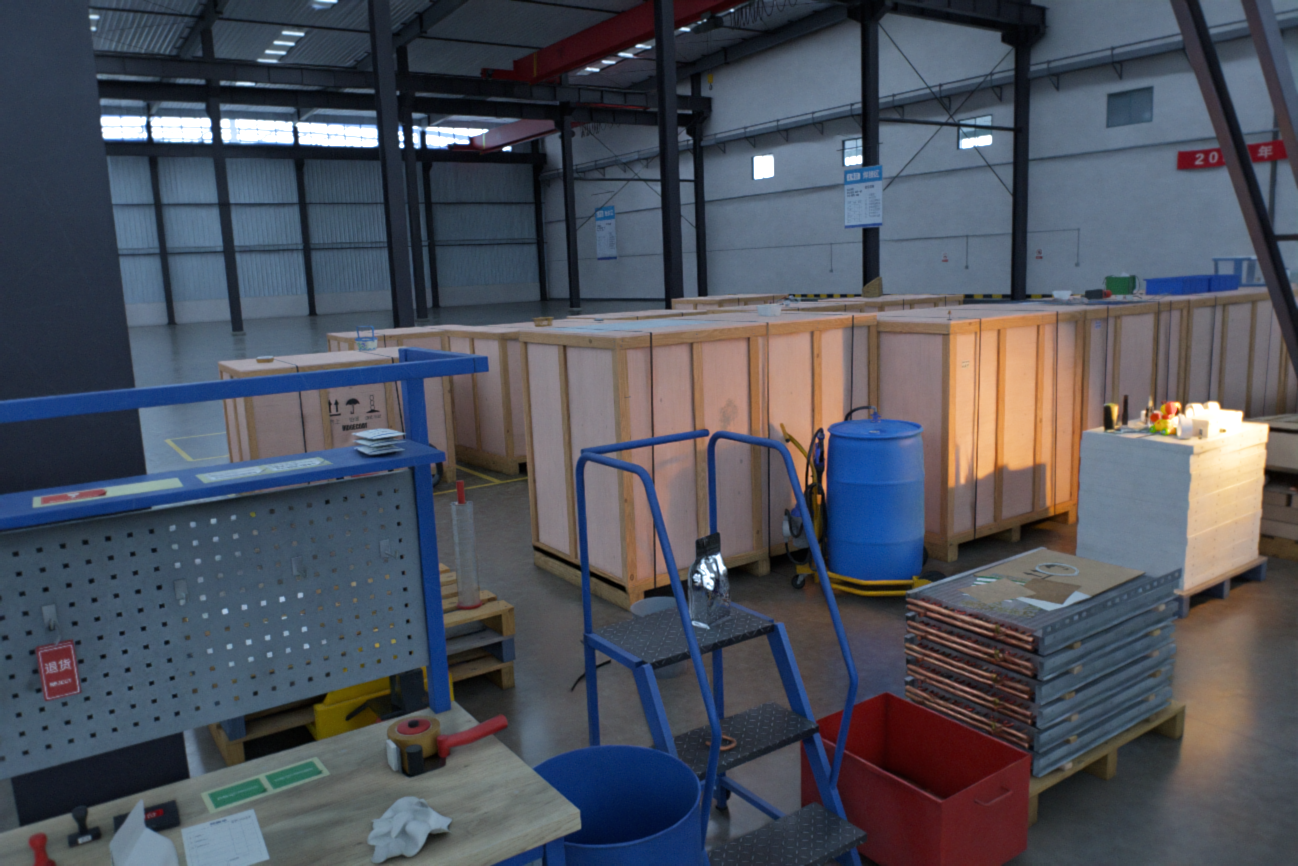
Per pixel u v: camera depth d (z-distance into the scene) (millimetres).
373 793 1886
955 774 3035
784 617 4928
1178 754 3407
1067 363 6164
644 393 5002
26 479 1920
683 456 5195
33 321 1894
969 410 5655
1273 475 5738
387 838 1720
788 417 5592
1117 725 3282
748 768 3462
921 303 11900
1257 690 3865
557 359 5429
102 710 1830
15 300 1873
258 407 7574
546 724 3868
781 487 5629
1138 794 3169
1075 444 6292
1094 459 4988
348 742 2100
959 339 5526
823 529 5152
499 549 6366
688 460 5218
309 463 1874
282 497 1975
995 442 5833
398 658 2162
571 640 4743
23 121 1843
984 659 3133
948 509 5625
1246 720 3624
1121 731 3302
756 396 5408
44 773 2000
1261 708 3712
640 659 2611
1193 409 5066
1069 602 3241
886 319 5850
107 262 1955
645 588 5132
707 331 5156
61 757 1798
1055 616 3138
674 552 5241
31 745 1767
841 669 4269
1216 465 4714
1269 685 3903
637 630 2822
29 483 1924
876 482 4958
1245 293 7377
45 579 1749
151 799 1889
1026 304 6913
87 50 1888
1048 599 3281
